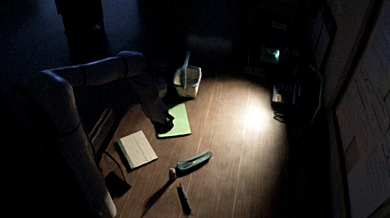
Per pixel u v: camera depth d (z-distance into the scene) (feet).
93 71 2.509
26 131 7.986
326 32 5.565
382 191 2.518
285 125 5.141
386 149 2.623
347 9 4.592
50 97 2.017
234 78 6.086
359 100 3.560
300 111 5.154
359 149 3.286
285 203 3.990
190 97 5.602
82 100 9.087
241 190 4.151
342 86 4.227
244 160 4.555
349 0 4.513
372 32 3.400
